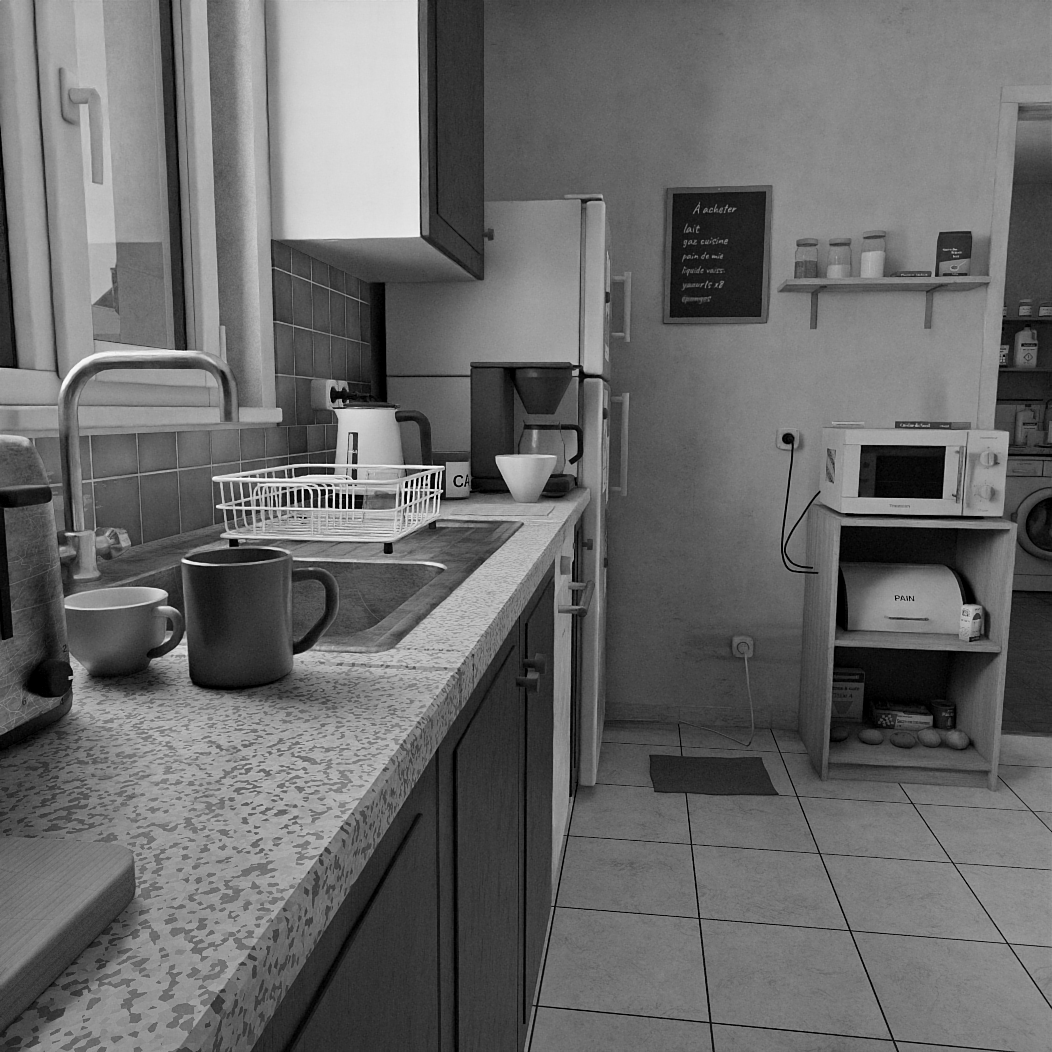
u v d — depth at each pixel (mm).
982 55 2609
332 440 2053
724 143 2736
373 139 1661
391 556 1221
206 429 1476
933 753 2552
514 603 962
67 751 513
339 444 1757
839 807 2370
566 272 2226
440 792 706
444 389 2307
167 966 316
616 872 2028
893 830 2242
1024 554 5185
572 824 2262
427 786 662
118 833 414
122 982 307
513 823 1105
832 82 2673
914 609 2562
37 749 515
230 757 505
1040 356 5600
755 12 2676
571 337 2246
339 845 412
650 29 2722
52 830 417
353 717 572
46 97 1167
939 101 2640
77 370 963
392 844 570
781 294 2772
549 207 2211
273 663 637
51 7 1161
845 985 1634
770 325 2788
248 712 580
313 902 379
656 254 2806
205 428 1473
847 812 2341
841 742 2632
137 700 603
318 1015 431
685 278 2792
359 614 1161
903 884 1986
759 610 2910
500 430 2070
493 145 2830
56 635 543
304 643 665
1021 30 2587
